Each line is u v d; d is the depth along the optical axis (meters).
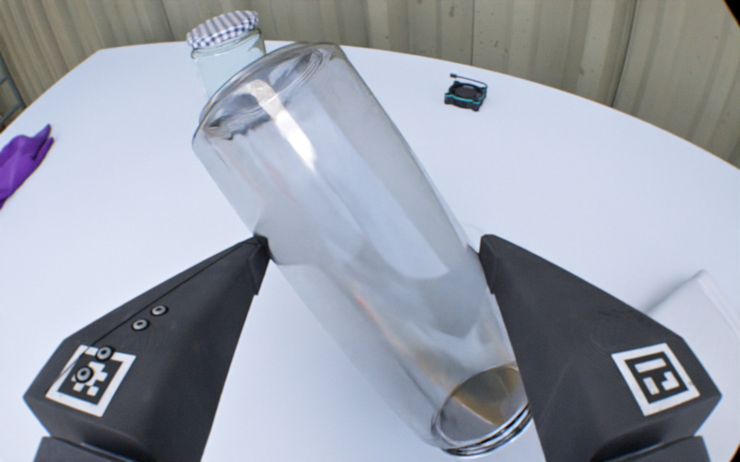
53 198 0.362
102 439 0.054
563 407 0.068
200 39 0.288
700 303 0.168
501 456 0.170
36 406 0.054
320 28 0.584
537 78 0.474
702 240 0.233
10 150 0.439
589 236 0.252
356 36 0.568
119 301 0.257
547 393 0.077
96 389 0.059
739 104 0.289
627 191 0.276
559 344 0.075
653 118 0.401
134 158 0.379
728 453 0.096
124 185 0.350
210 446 0.187
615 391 0.057
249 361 0.222
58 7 0.802
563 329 0.078
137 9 0.720
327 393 0.206
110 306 0.255
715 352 0.141
